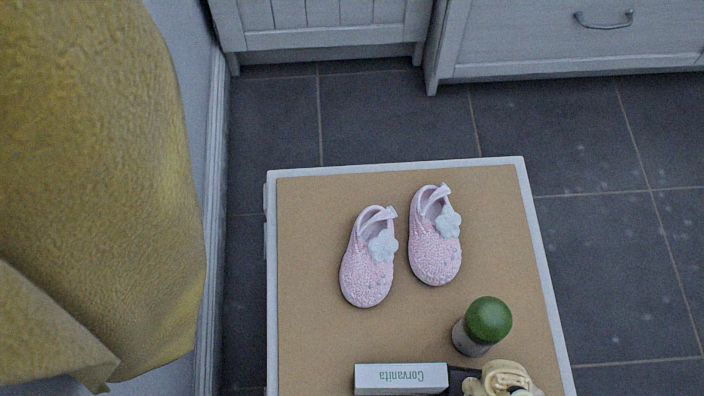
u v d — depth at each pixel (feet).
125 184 0.839
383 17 3.648
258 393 3.188
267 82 4.141
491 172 2.108
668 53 3.706
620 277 3.457
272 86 4.124
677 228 3.594
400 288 1.917
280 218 2.037
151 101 0.860
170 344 1.443
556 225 3.615
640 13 3.343
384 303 1.895
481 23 3.349
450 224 1.863
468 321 1.596
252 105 4.053
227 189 3.759
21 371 0.672
